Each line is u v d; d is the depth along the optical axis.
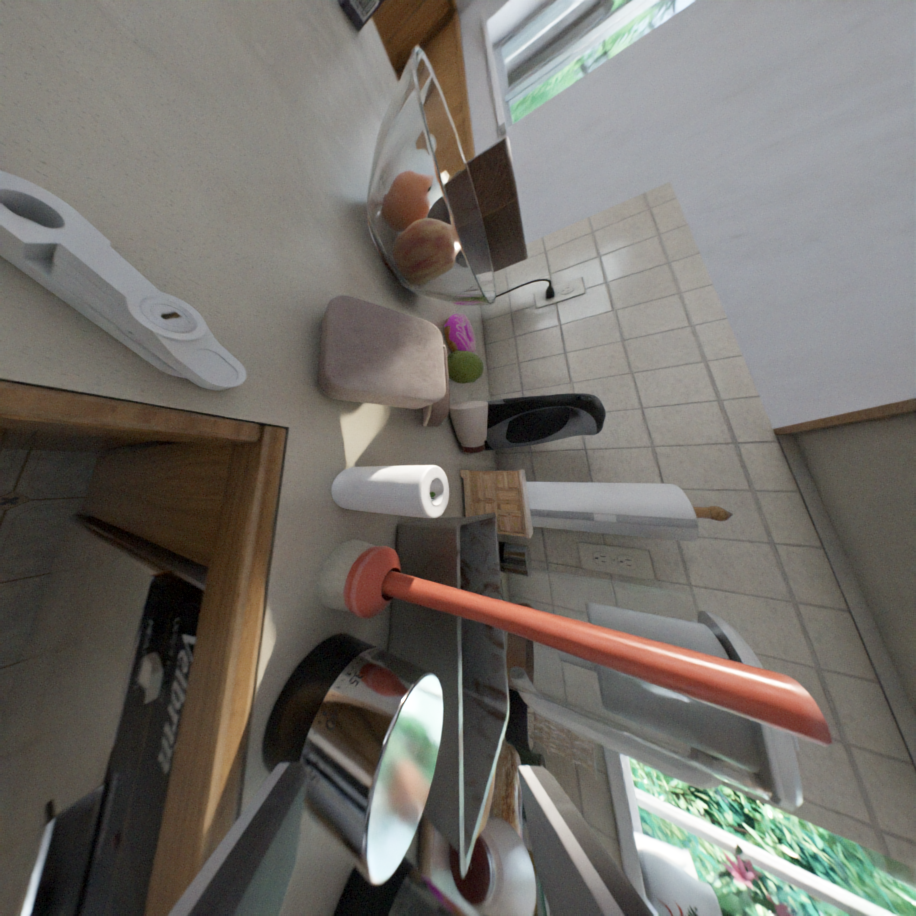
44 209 0.081
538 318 0.696
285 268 0.179
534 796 0.061
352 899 0.144
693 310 0.527
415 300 0.367
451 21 1.253
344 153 0.265
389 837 0.099
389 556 0.175
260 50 0.188
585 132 0.756
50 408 0.086
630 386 0.554
